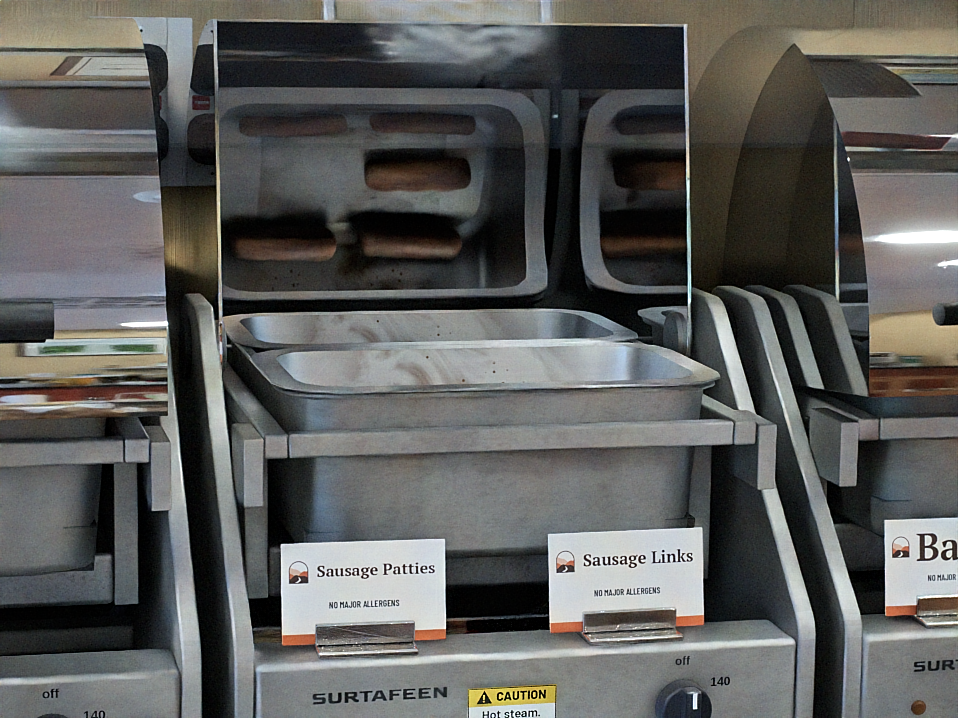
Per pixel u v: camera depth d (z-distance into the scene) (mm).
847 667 1341
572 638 1325
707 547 1445
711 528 1475
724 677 1325
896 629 1354
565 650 1303
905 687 1351
